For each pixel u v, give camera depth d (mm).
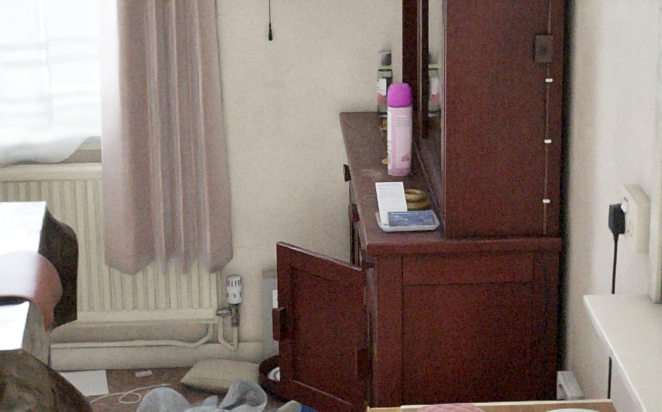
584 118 3855
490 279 4098
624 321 3074
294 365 4840
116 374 5398
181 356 5434
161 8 5018
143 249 5203
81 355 5418
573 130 3994
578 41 3902
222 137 5156
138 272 5176
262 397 4804
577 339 4015
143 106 5115
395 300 4101
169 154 5175
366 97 5240
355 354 4633
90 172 5207
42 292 3968
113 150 5093
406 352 4150
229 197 5309
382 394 4168
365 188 4461
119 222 5138
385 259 4070
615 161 3531
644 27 3234
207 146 5055
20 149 5159
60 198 5230
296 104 5236
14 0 5113
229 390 4875
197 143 5138
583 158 3879
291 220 5340
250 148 5268
